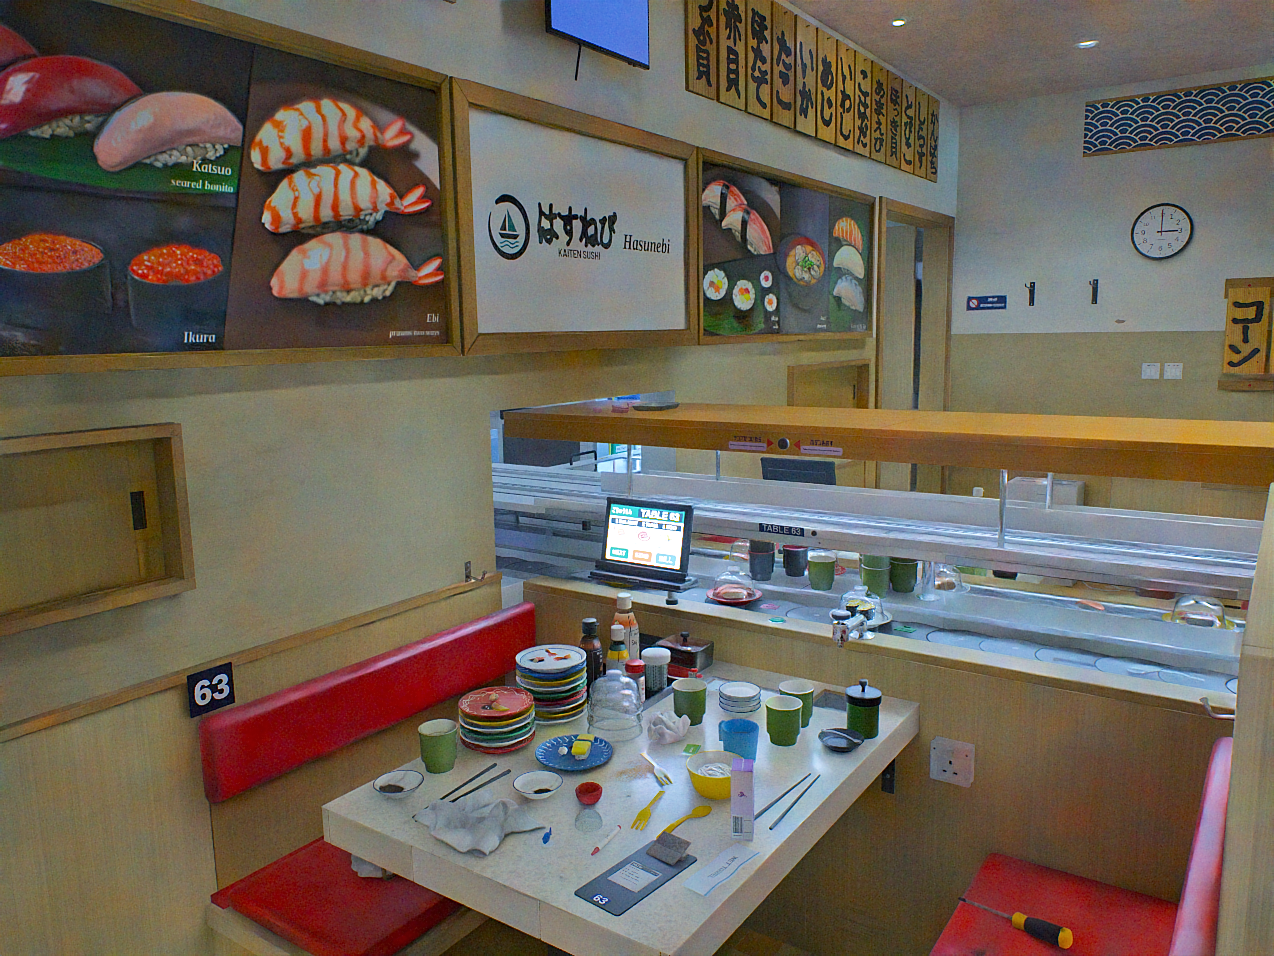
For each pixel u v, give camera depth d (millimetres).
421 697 2317
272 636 2042
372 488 2237
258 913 1845
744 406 2839
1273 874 824
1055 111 5395
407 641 2339
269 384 1992
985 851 2034
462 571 2504
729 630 2329
